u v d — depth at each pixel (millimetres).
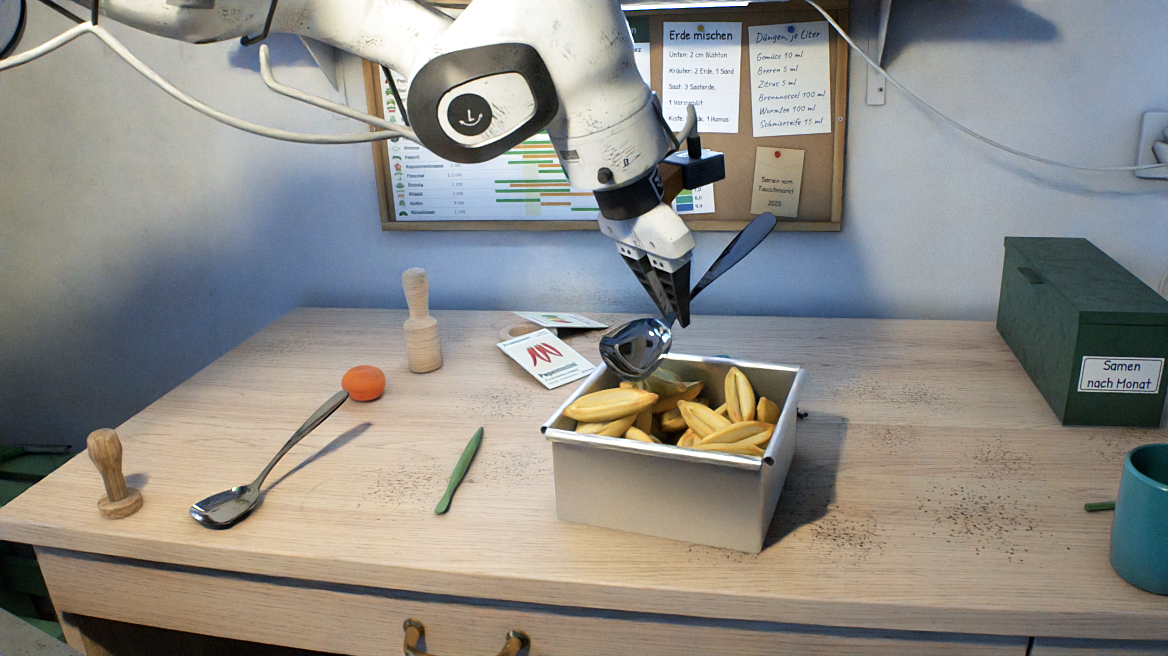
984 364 1053
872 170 1175
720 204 1224
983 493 777
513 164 1260
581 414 754
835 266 1232
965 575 666
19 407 1638
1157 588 618
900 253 1207
